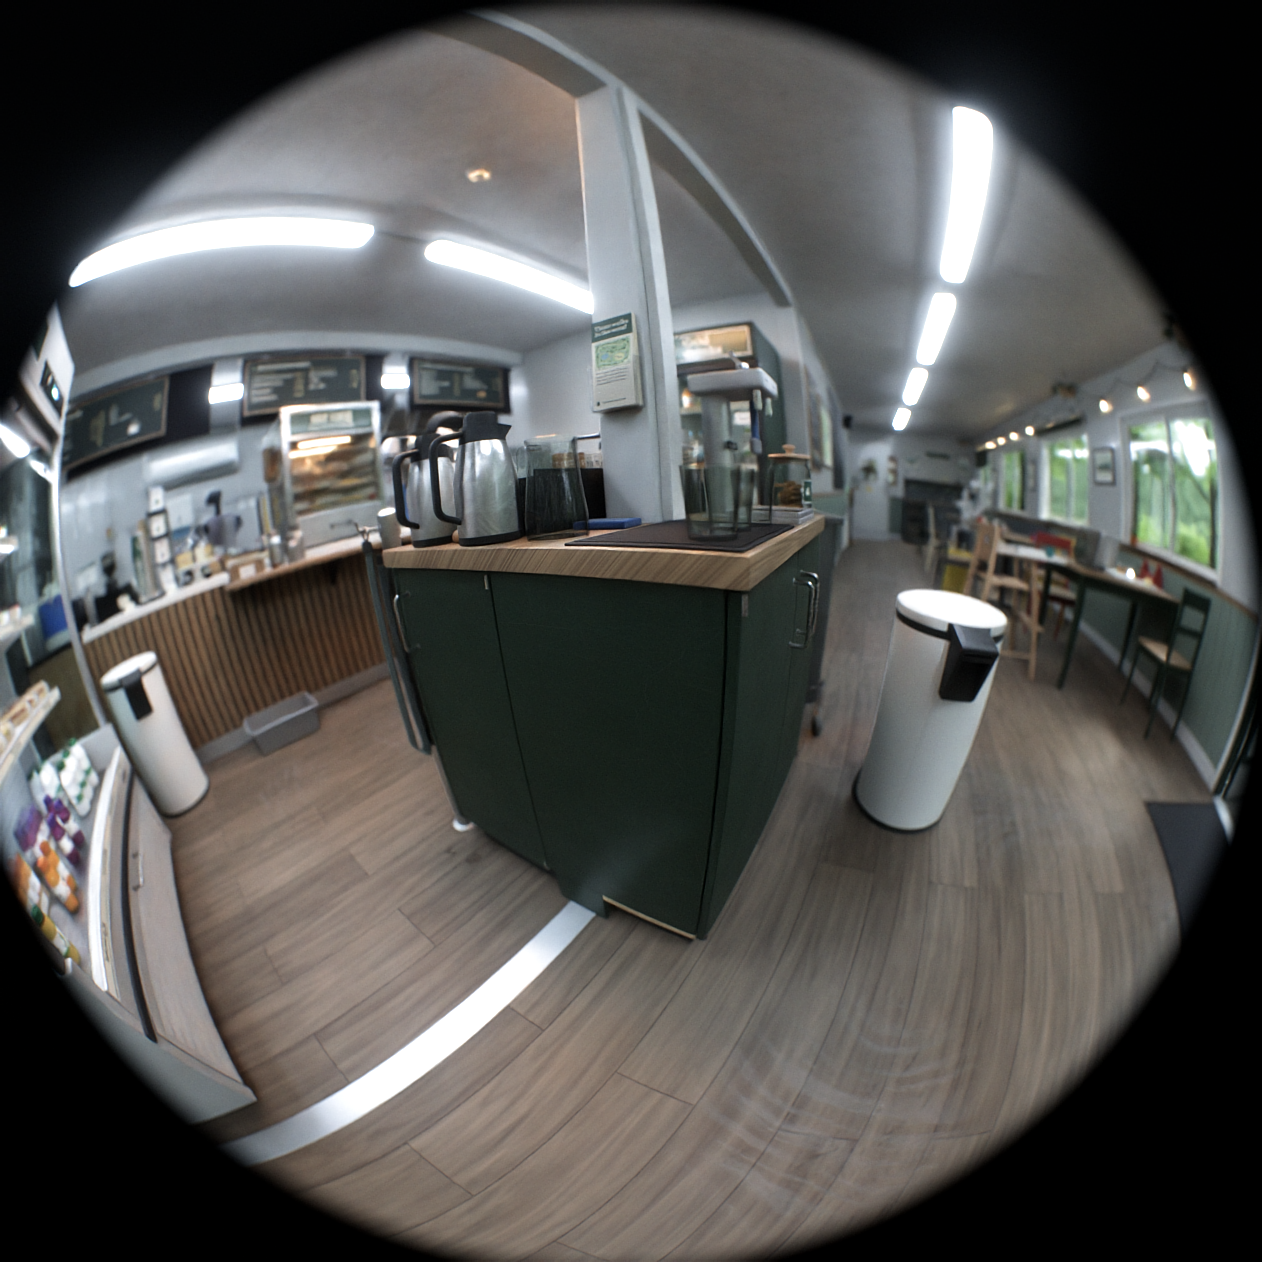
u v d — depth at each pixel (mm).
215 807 1110
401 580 866
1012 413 3229
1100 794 698
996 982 393
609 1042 556
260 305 1135
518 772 836
